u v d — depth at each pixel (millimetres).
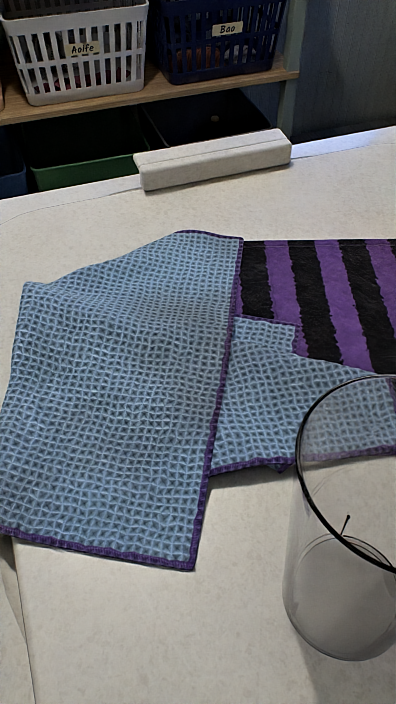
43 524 349
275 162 607
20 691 300
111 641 310
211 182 594
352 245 525
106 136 2128
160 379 409
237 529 351
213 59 1682
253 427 386
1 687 301
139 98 1665
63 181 1799
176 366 416
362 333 454
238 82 1730
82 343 426
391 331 456
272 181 596
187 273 495
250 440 378
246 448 374
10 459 371
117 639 311
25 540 347
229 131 2241
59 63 1548
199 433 379
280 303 476
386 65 2390
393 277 497
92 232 540
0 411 408
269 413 395
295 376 411
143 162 575
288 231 542
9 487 360
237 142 600
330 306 474
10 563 353
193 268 500
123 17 1508
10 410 395
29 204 579
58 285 471
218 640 311
